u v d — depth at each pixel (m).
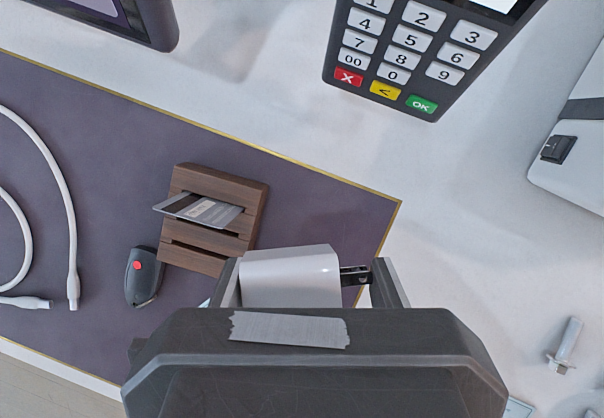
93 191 0.405
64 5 0.230
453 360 0.119
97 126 0.390
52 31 0.375
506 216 0.367
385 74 0.234
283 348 0.123
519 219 0.366
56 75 0.384
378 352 0.121
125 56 0.373
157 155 0.390
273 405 0.108
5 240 0.429
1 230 0.427
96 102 0.385
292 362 0.120
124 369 0.448
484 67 0.203
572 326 0.372
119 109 0.384
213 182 0.357
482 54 0.194
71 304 0.426
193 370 0.119
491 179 0.361
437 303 0.392
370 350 0.122
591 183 0.258
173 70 0.371
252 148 0.378
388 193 0.374
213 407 0.107
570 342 0.371
